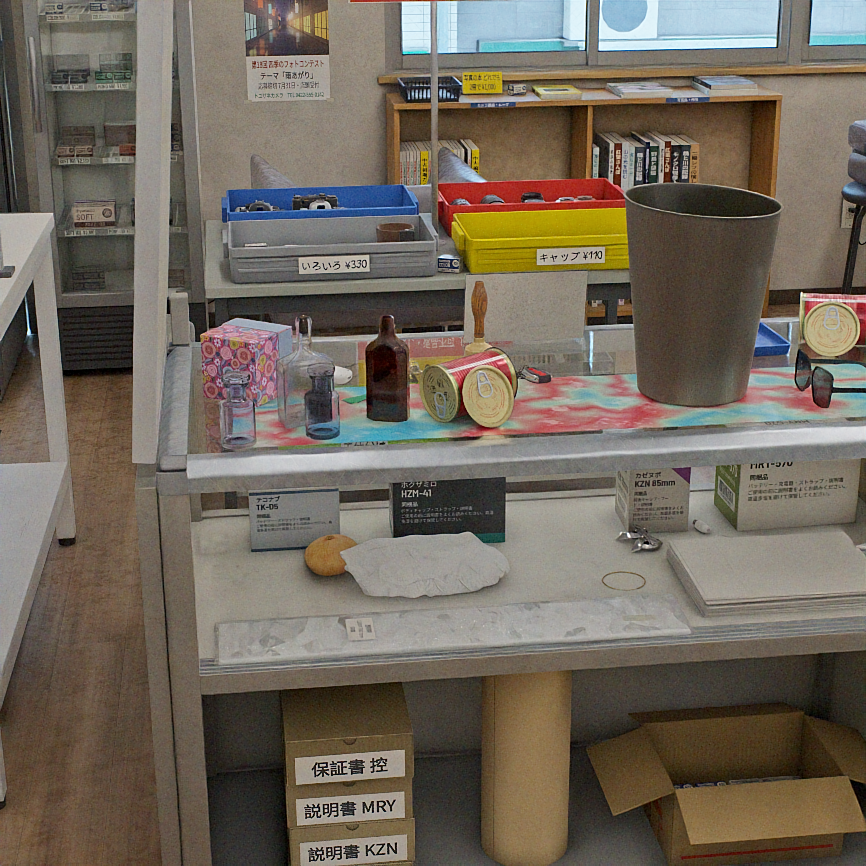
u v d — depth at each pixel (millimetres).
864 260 6350
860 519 2831
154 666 2315
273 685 2341
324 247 3879
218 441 4943
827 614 2484
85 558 4139
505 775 2687
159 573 2268
